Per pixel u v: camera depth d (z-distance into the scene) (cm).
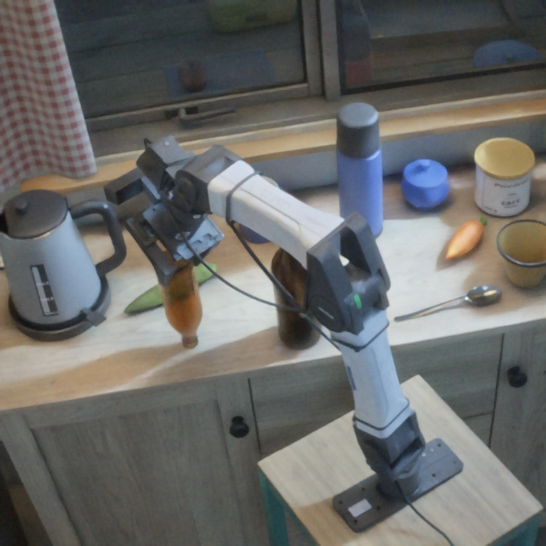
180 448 187.9
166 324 180.6
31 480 187.5
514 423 196.7
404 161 201.4
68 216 171.4
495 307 176.6
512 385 182.8
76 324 180.2
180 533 208.2
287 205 133.7
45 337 179.5
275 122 190.3
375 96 192.9
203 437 186.5
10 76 173.8
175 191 142.0
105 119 191.1
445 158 202.3
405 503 154.1
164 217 152.9
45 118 178.0
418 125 190.3
